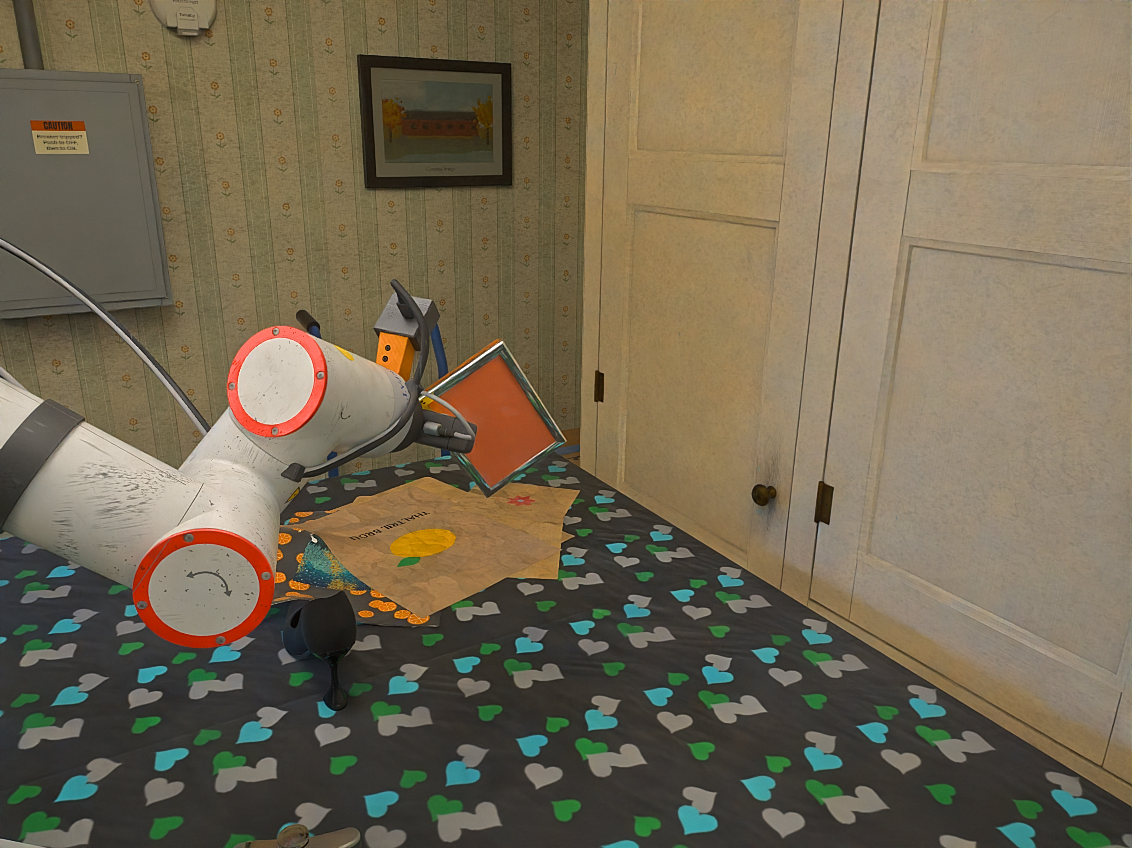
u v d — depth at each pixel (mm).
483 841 776
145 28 1757
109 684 990
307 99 1960
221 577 511
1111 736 939
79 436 497
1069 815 814
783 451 1297
